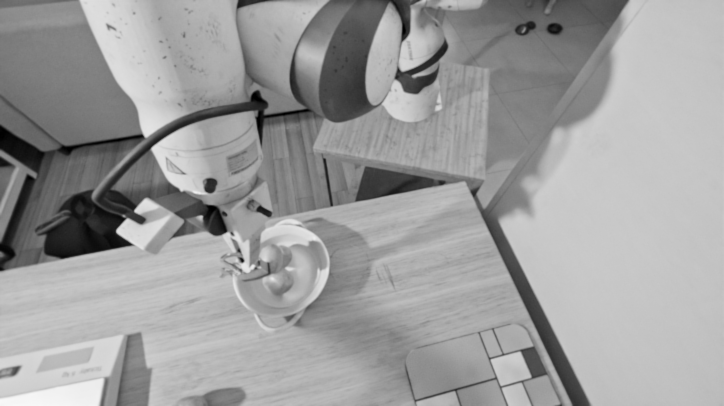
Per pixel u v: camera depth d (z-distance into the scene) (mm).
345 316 545
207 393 486
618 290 413
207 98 217
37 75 1346
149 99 207
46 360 489
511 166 1779
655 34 313
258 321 507
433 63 741
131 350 516
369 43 214
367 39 212
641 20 323
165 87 201
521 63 2246
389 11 225
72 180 1711
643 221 362
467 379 494
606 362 456
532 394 484
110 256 598
